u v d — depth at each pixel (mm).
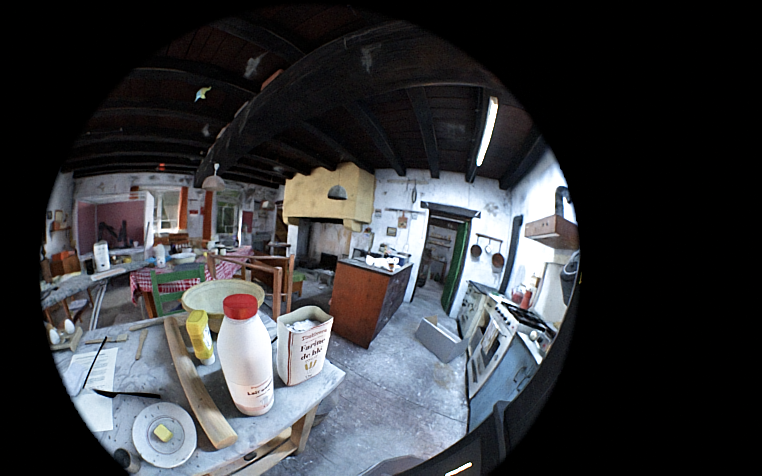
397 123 1332
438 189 2231
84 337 172
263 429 211
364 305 1589
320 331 318
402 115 1151
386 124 1424
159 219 3180
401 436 638
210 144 1897
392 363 1389
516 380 308
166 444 105
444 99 635
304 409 270
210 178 1913
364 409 905
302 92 705
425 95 646
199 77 526
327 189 3402
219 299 586
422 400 904
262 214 5799
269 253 6109
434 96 672
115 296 1535
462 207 1991
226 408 236
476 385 736
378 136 1554
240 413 234
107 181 1534
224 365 196
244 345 191
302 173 3589
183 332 423
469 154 1252
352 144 2172
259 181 4731
